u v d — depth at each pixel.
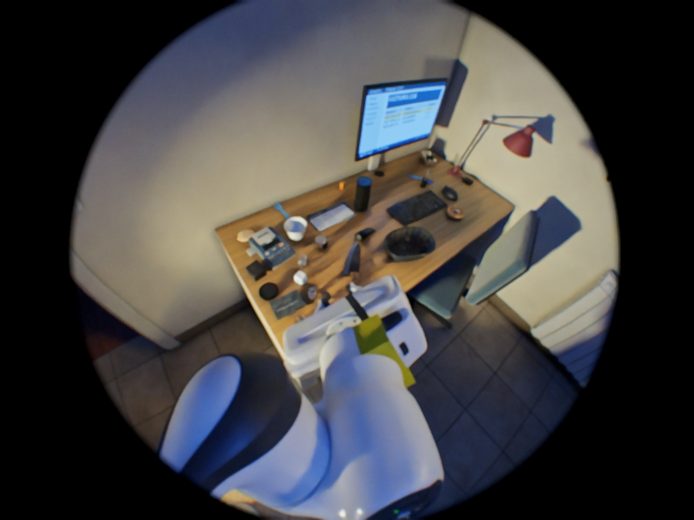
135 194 0.713
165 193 0.781
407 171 1.411
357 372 0.224
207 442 0.123
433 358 1.476
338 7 0.682
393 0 0.751
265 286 0.848
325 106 0.943
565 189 1.059
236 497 0.572
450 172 1.437
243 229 1.028
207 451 0.120
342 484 0.154
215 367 0.166
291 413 0.159
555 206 1.135
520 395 1.350
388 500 0.128
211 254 1.103
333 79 0.877
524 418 1.262
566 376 1.416
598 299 1.005
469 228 1.152
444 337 1.566
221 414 0.135
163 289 1.050
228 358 0.174
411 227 1.042
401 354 0.270
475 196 1.322
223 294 1.353
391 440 0.160
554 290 1.317
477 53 1.081
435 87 1.034
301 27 0.674
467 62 1.149
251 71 0.689
